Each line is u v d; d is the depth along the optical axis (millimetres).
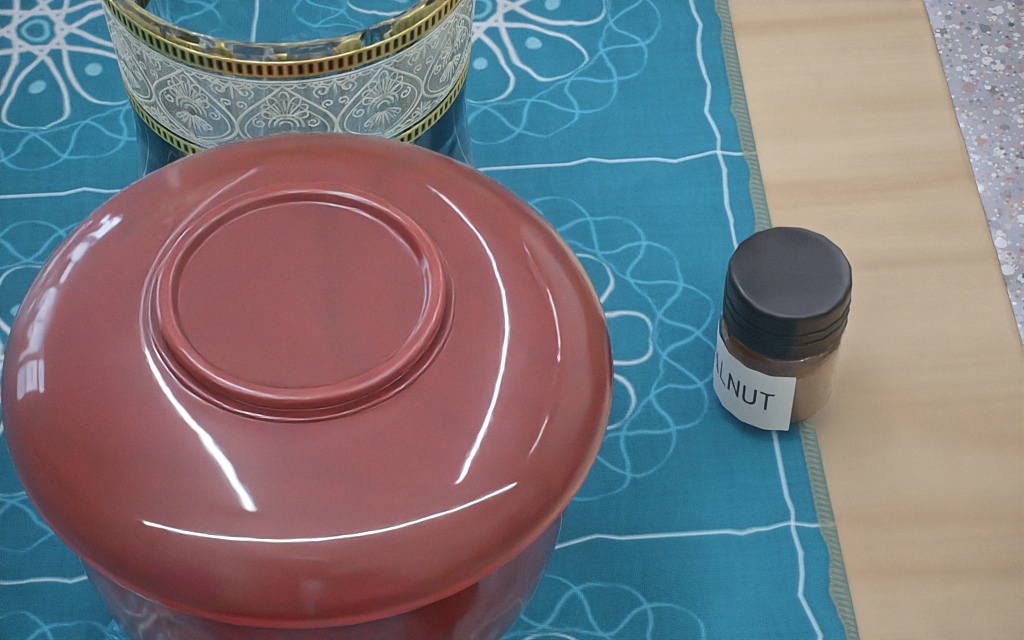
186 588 419
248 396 423
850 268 510
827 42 616
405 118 505
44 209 578
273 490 418
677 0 623
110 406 429
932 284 564
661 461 530
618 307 558
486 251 451
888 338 554
